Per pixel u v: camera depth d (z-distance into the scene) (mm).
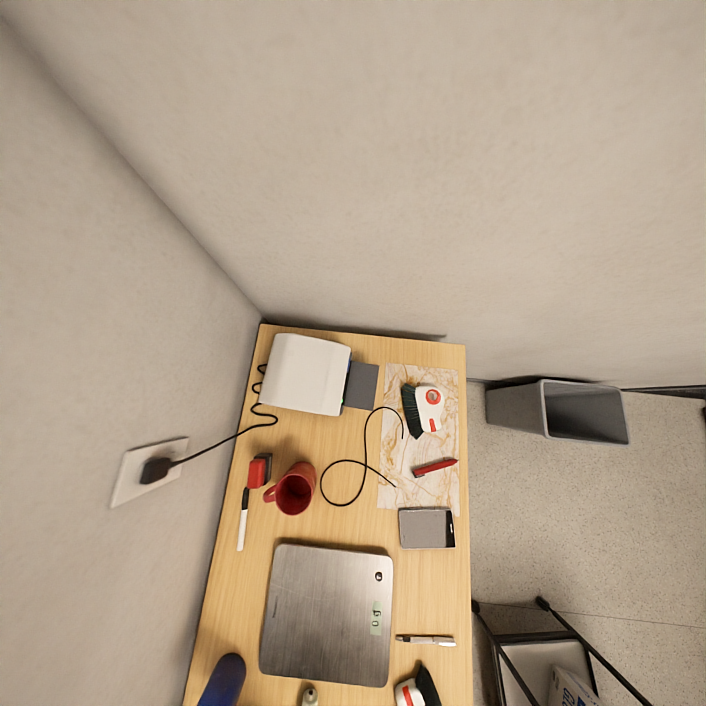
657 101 161
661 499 1345
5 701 193
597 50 142
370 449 543
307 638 444
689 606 1224
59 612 227
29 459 192
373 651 441
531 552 1272
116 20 150
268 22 145
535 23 135
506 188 232
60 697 236
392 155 213
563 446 1406
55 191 191
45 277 190
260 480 460
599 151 193
